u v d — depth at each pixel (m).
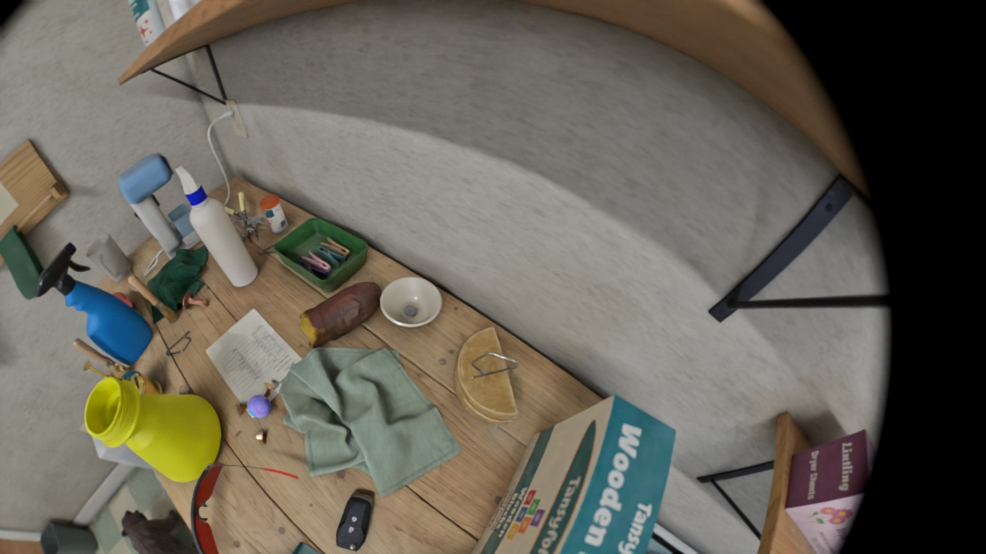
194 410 0.362
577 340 0.393
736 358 0.195
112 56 0.321
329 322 0.441
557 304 0.378
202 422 0.362
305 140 0.486
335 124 0.406
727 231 0.147
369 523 0.335
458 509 0.339
